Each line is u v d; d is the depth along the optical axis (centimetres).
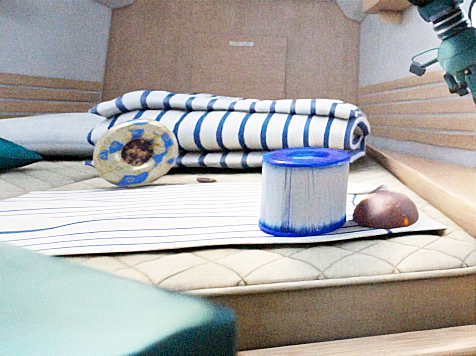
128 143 75.0
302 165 44.6
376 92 203.4
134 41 210.5
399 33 180.4
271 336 35.5
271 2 228.5
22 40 166.2
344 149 103.2
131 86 207.3
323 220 45.6
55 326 11.7
